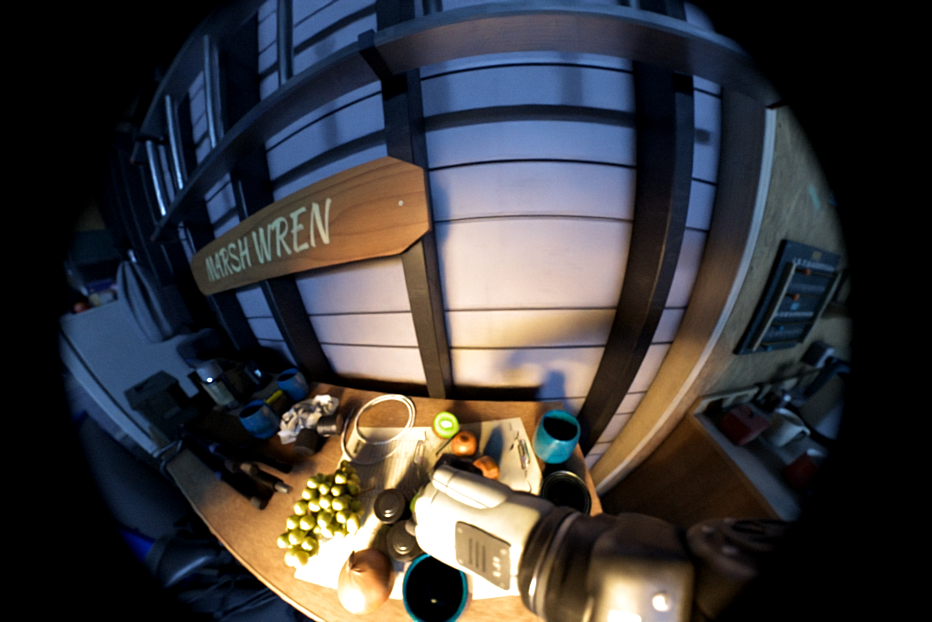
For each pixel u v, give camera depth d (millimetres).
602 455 683
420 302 360
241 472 221
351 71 147
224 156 202
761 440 202
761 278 192
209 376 340
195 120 260
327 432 340
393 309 493
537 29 103
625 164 259
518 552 62
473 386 571
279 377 439
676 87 116
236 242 341
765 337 224
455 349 519
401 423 404
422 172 242
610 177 277
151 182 317
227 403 381
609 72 179
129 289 273
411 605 94
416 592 120
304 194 273
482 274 415
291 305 487
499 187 329
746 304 225
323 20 164
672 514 327
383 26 140
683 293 338
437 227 383
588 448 508
